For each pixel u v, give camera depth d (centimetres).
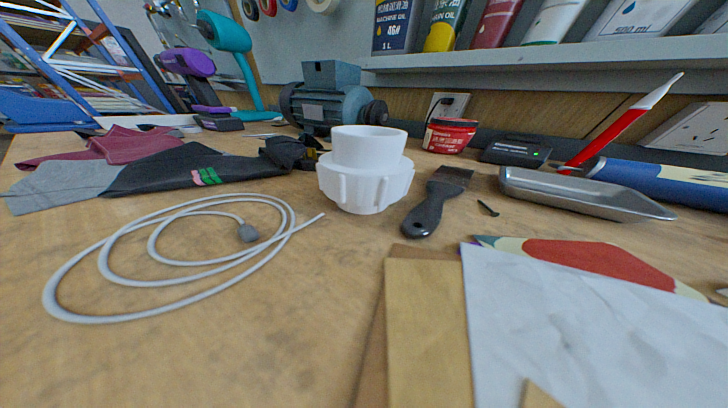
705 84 25.6
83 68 187.4
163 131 31.1
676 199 21.7
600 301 9.8
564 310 9.3
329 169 12.9
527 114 39.1
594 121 34.5
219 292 9.9
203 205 16.6
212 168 23.6
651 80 27.7
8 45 309.9
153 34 413.8
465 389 6.7
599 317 9.1
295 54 59.9
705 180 19.9
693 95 27.5
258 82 81.9
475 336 8.1
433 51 34.6
